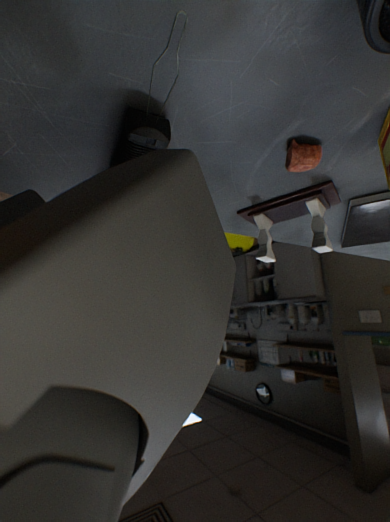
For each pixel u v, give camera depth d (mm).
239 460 2821
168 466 2765
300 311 3188
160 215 59
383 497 2177
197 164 77
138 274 55
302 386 3341
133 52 125
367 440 2364
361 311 2367
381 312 2229
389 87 151
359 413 2383
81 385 51
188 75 138
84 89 144
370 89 152
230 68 135
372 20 95
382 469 2394
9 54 124
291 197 280
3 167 212
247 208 312
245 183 255
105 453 63
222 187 261
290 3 108
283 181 254
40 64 129
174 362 73
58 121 166
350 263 2493
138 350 60
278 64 134
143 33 117
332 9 111
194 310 77
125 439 71
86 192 57
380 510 2038
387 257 657
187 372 79
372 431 2433
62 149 193
